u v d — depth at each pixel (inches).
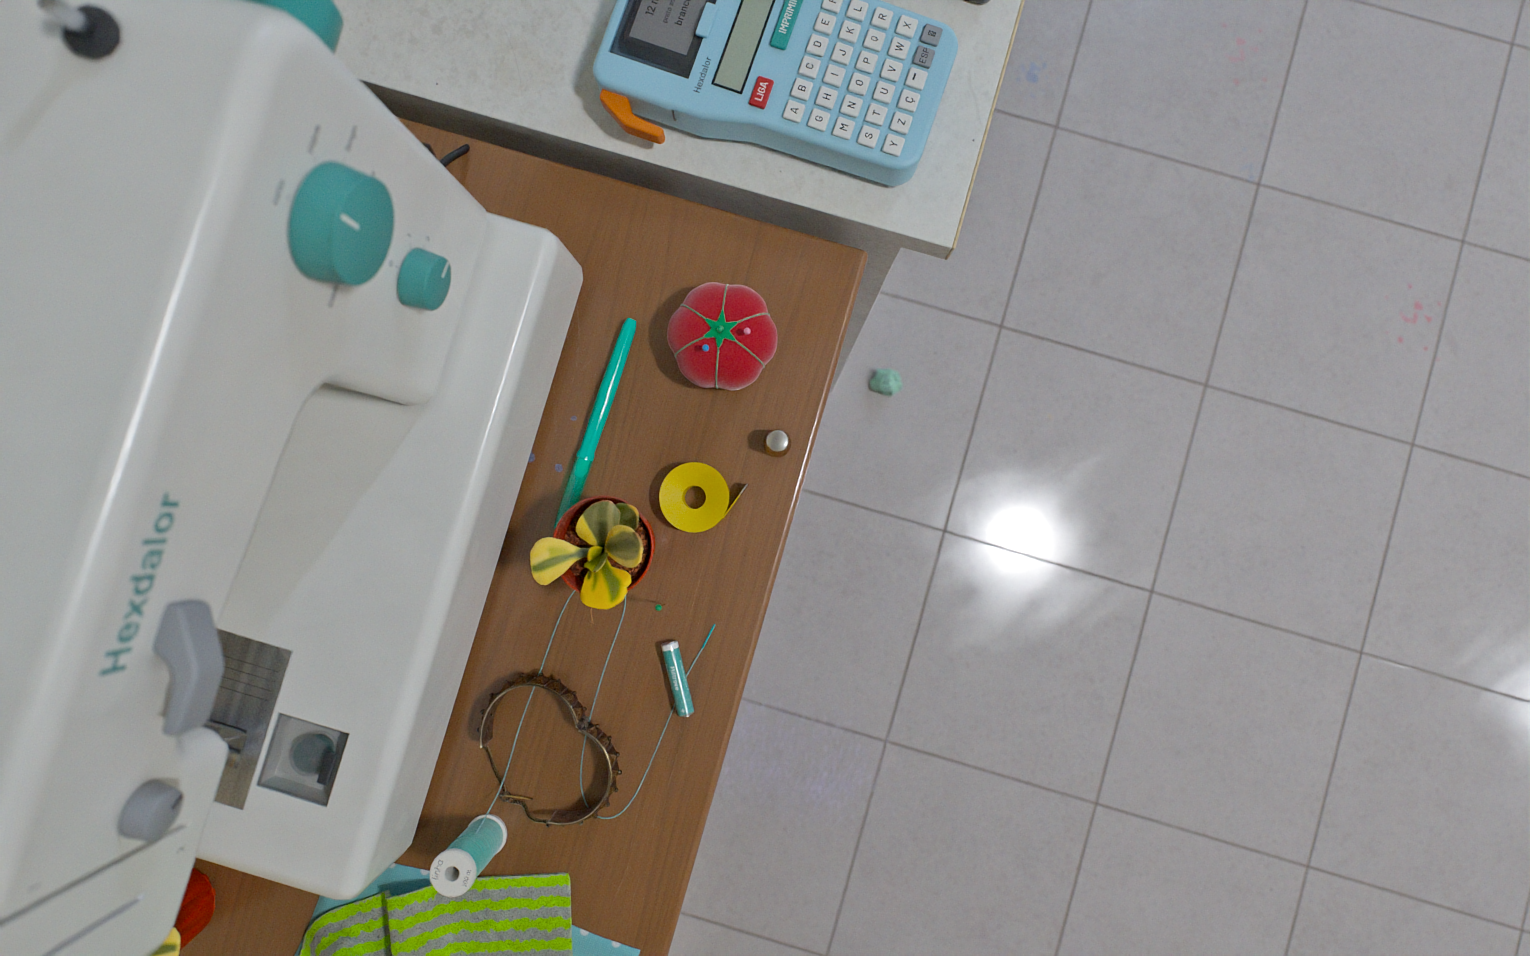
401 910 19.32
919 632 49.66
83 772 10.54
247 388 11.54
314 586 17.35
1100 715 49.35
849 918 48.79
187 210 10.06
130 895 12.16
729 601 20.50
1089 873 48.87
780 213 22.52
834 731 49.37
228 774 17.12
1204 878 48.82
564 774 20.29
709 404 20.76
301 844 17.06
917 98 19.68
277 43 10.40
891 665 49.56
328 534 17.40
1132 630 49.61
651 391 20.79
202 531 11.46
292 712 17.21
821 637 49.67
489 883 20.02
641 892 20.13
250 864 17.07
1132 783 49.13
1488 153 51.08
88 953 11.61
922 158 21.08
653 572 20.54
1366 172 51.05
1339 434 50.19
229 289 10.66
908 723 49.38
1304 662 49.47
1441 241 50.79
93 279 9.99
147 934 12.84
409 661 17.27
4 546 9.82
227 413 11.28
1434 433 50.17
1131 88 51.40
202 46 10.14
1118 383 50.42
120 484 9.97
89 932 11.53
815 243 20.97
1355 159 51.10
